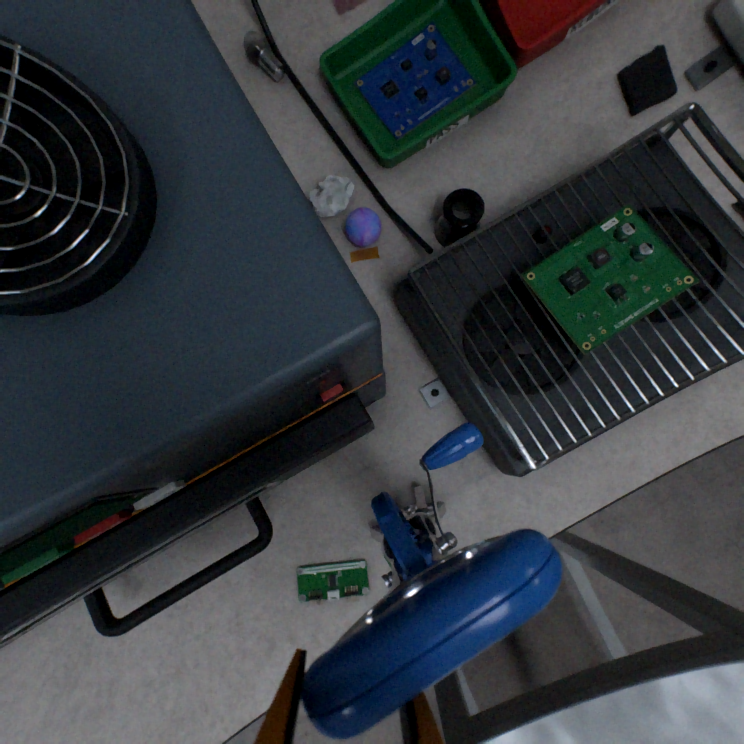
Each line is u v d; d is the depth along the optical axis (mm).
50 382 197
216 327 198
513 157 477
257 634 420
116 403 195
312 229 202
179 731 413
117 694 420
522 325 389
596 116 478
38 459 193
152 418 193
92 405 195
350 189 466
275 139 492
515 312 394
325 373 217
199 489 299
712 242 395
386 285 463
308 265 200
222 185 207
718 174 370
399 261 466
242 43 509
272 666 416
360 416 301
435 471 434
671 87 471
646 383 382
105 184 192
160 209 207
